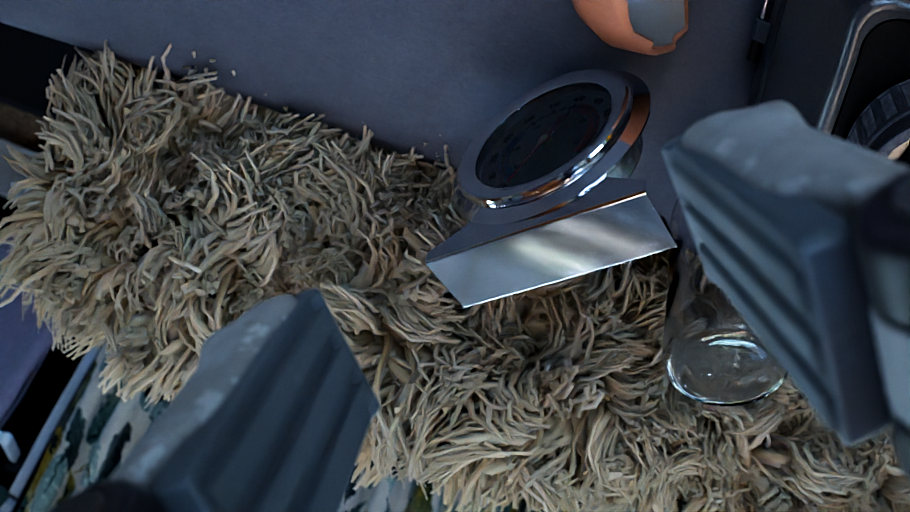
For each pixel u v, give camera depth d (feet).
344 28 0.915
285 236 0.997
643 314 1.040
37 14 0.992
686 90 0.866
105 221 1.056
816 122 0.559
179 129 1.055
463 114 0.968
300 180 1.028
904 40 0.485
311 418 0.217
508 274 0.754
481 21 0.867
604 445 1.039
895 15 0.469
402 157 1.058
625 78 0.787
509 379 1.015
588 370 1.027
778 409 1.026
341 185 1.027
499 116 0.867
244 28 0.944
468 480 1.093
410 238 0.981
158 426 0.187
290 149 0.998
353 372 0.262
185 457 0.164
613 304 1.037
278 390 0.205
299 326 0.239
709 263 0.231
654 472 1.025
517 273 0.751
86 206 1.028
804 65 0.609
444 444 1.045
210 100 1.059
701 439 1.026
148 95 1.020
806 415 0.998
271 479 0.185
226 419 0.179
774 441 1.067
